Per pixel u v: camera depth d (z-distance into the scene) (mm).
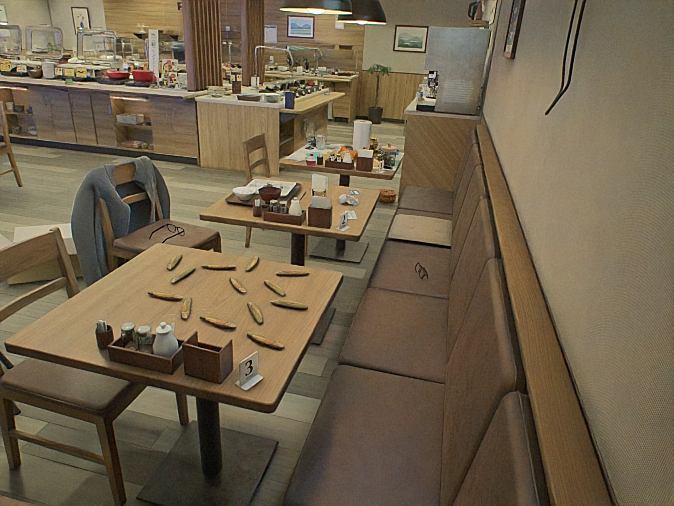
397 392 1536
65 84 5512
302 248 2459
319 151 3444
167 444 1839
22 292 2817
